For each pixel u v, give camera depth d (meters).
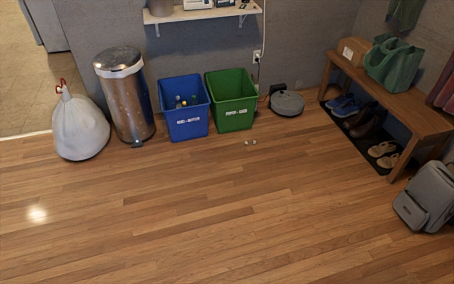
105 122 2.089
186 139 2.169
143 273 1.437
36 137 2.200
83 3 1.757
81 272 1.439
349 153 2.086
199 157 2.048
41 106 2.506
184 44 2.118
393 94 1.841
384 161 2.004
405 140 2.104
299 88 2.723
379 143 2.162
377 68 1.778
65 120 1.834
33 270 1.446
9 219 1.664
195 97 2.186
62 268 1.454
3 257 1.495
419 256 1.510
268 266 1.466
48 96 2.624
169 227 1.630
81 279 1.414
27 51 3.321
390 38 1.815
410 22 1.836
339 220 1.669
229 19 2.094
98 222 1.652
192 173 1.935
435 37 1.749
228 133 2.247
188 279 1.416
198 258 1.496
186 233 1.603
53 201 1.759
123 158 2.037
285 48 2.399
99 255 1.506
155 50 2.083
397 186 1.860
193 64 2.246
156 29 1.982
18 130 2.262
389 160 1.958
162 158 2.039
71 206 1.733
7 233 1.597
